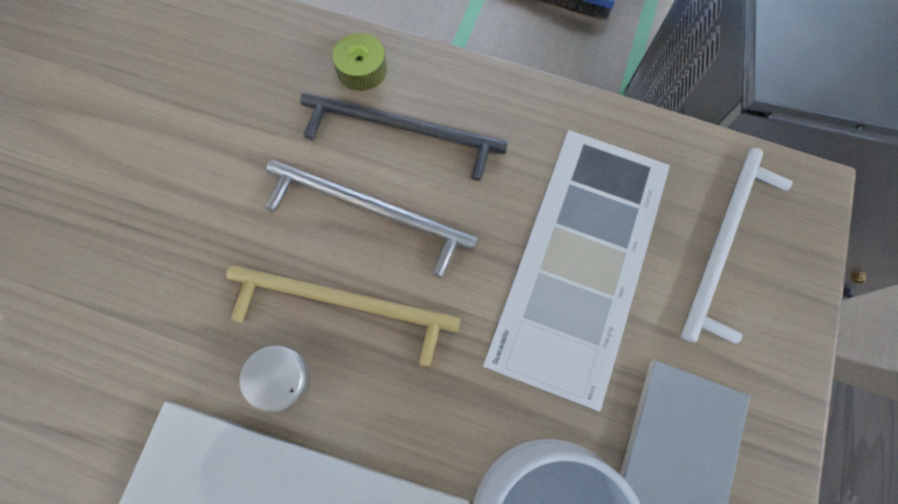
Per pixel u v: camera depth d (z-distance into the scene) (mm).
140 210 355
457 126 380
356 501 295
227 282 341
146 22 402
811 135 632
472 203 362
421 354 324
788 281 351
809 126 619
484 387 325
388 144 374
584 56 1306
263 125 377
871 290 1048
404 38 403
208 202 358
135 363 324
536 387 326
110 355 325
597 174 369
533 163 373
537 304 340
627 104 390
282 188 353
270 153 370
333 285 342
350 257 348
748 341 338
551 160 374
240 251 348
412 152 373
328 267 346
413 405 321
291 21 405
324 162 369
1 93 380
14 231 348
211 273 343
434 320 327
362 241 352
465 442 315
